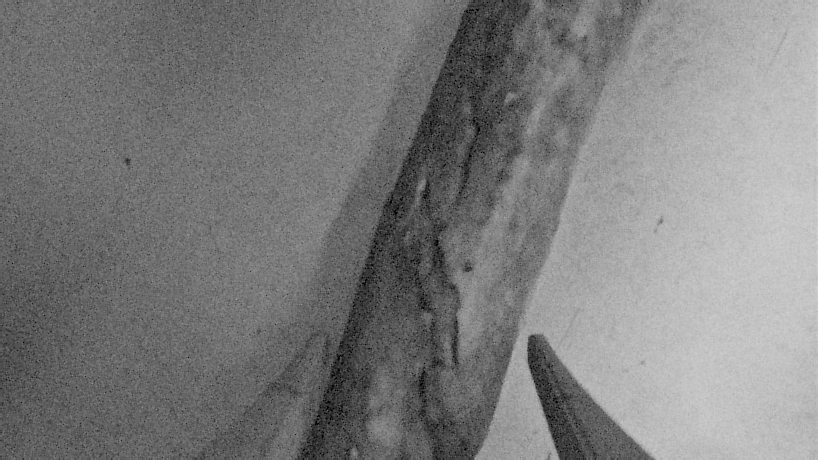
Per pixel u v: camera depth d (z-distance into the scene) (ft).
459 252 0.449
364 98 0.615
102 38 0.632
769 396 0.572
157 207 0.612
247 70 0.623
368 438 0.439
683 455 0.570
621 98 0.606
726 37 0.608
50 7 0.637
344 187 0.607
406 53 0.619
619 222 0.594
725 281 0.584
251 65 0.623
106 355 0.599
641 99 0.605
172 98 0.623
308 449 0.484
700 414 0.573
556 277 0.590
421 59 0.617
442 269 0.450
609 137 0.602
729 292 0.583
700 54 0.607
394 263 0.465
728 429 0.571
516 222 0.459
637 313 0.584
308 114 0.616
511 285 0.461
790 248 0.585
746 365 0.576
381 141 0.610
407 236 0.467
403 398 0.440
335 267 0.599
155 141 0.619
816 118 0.597
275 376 0.591
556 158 0.478
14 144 0.624
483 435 0.486
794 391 0.572
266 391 0.401
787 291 0.581
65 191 0.617
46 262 0.610
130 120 0.622
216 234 0.607
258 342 0.595
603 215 0.595
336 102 0.616
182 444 0.587
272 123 0.616
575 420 0.365
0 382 0.600
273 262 0.602
